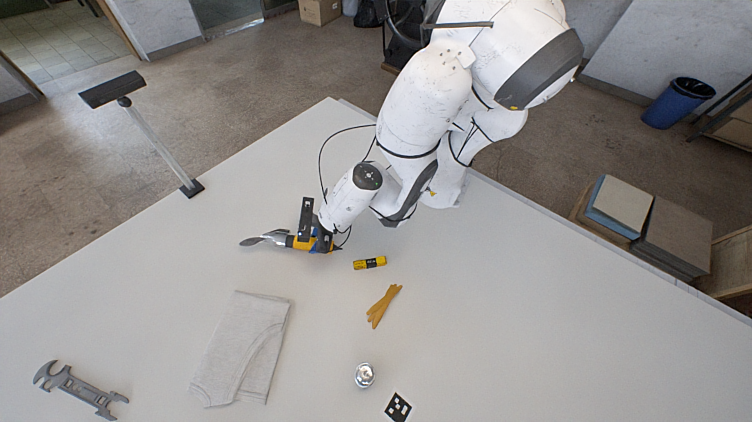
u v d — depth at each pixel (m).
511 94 0.327
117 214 1.736
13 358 0.609
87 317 0.664
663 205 1.623
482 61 0.330
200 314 0.677
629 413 0.592
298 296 0.712
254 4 3.798
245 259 0.767
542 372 0.631
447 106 0.344
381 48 3.177
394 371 0.622
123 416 0.558
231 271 0.745
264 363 0.614
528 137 2.332
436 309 0.706
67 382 0.587
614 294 0.747
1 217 1.692
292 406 0.577
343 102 1.224
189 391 0.575
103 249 0.768
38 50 2.868
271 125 2.299
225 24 3.396
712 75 2.282
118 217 1.723
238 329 0.645
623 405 0.600
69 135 2.139
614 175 2.103
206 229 0.818
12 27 3.144
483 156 2.173
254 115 2.369
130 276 0.727
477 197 0.929
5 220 1.681
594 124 2.473
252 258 0.769
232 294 0.691
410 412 0.579
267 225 0.834
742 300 1.247
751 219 1.901
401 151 0.432
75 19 3.323
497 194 0.940
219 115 2.351
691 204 1.960
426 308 0.706
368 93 2.629
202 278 0.731
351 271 0.757
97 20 3.329
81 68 2.699
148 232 0.805
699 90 2.302
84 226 1.677
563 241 0.839
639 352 0.664
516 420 0.578
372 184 0.544
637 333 0.689
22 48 2.880
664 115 2.369
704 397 0.614
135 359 0.617
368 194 0.545
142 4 2.528
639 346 0.672
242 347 0.624
